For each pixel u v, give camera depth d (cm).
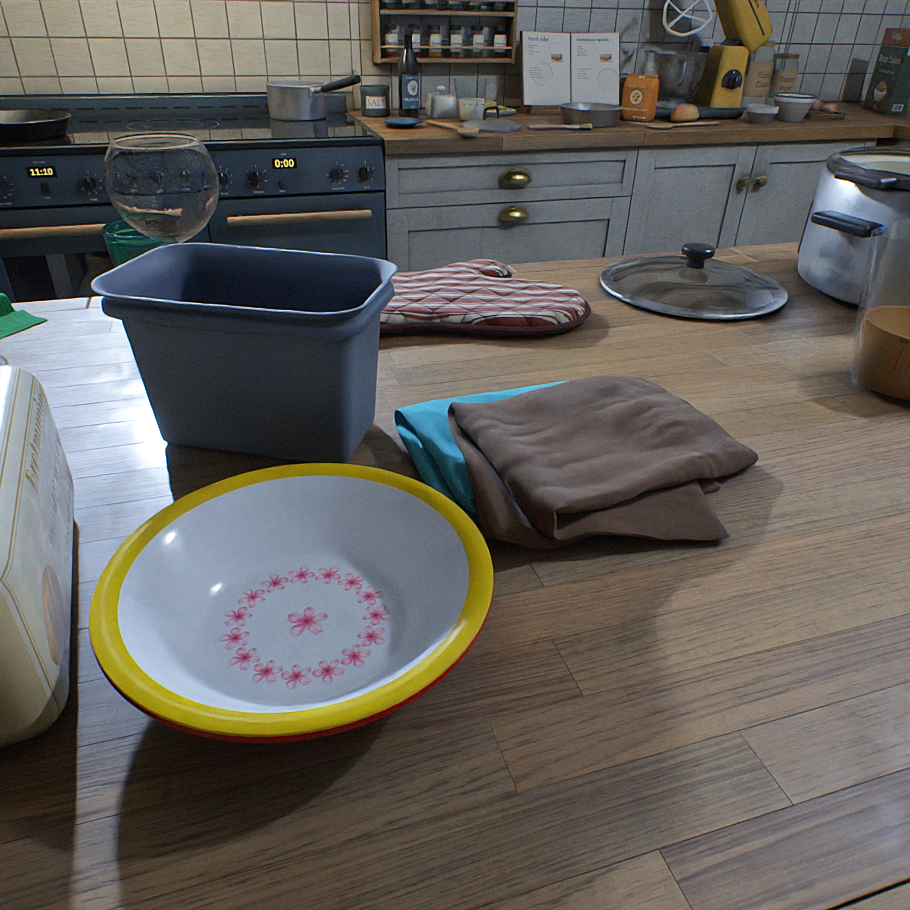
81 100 216.1
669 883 30.8
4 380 44.6
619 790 34.4
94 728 36.8
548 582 46.7
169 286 59.9
